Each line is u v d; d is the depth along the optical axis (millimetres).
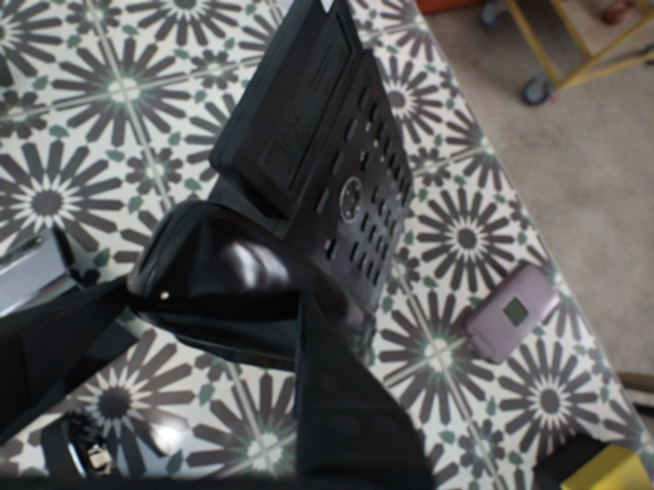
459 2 1571
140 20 335
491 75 1562
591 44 1276
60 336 92
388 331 315
